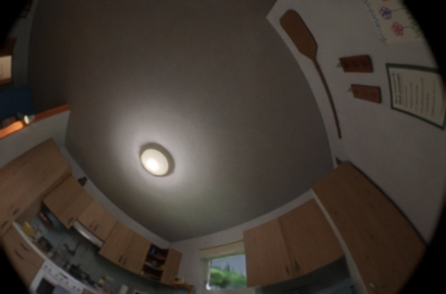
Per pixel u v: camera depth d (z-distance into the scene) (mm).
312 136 1176
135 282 1235
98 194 1828
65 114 1119
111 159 1484
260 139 1235
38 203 564
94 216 1332
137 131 1273
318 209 973
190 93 1085
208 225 1953
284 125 1154
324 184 942
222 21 781
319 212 941
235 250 1514
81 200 1272
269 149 1276
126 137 1314
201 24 800
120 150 1402
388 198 360
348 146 817
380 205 379
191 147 1317
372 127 437
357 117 555
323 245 668
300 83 962
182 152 1349
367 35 169
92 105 1145
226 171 1422
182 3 692
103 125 1260
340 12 205
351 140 737
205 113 1159
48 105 1116
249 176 1437
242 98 1079
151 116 1193
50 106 1127
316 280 569
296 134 1183
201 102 1116
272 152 1289
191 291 1172
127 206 1964
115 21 712
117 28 758
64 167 1107
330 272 537
